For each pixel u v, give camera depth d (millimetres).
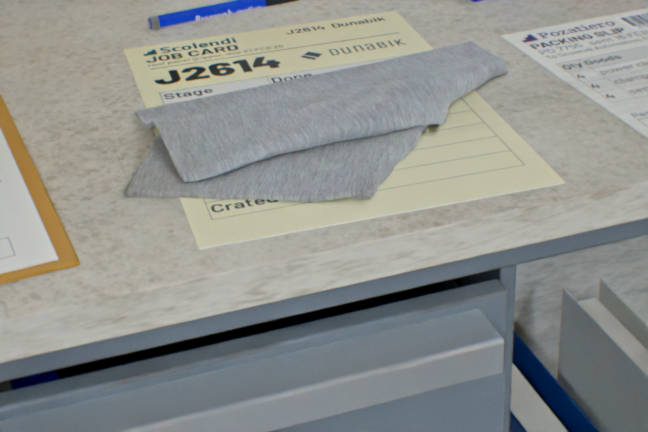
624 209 684
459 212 659
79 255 637
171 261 628
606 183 680
